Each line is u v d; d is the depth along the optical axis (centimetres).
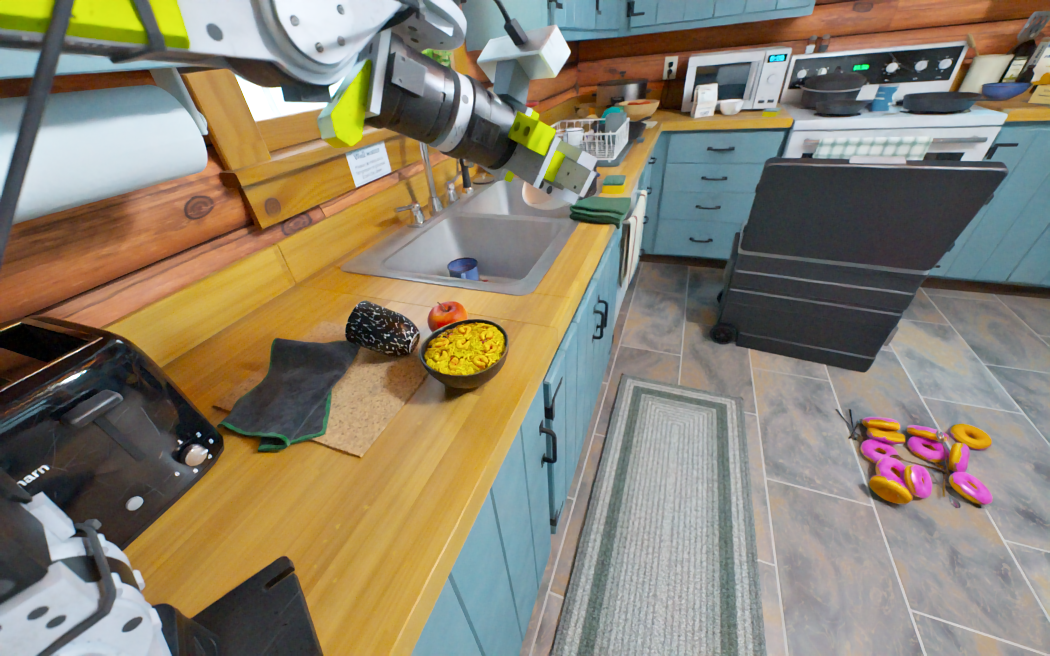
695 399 165.7
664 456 144.7
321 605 34.2
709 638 100.1
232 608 33.7
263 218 78.4
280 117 85.1
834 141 181.4
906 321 195.6
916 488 121.6
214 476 46.6
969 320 191.9
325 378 56.6
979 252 192.8
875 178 125.8
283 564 36.4
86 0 13.7
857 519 121.1
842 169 128.0
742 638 99.4
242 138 72.1
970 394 155.7
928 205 124.7
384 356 62.1
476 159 32.9
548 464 93.8
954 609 100.9
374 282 84.9
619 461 144.6
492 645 68.1
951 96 179.3
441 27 26.1
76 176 39.6
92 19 14.0
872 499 125.8
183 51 16.7
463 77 29.1
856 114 185.5
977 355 172.5
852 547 114.8
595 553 119.2
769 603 105.6
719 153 211.2
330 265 94.6
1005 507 120.0
